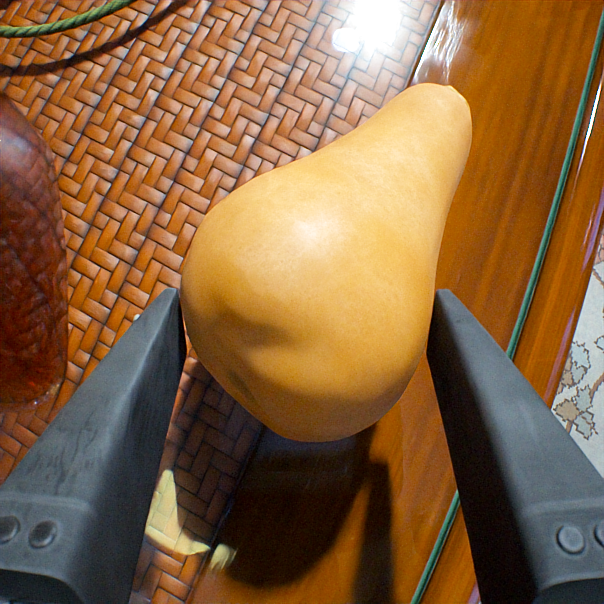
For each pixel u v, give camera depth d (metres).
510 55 0.197
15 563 0.067
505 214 0.185
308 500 0.167
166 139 0.189
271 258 0.105
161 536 0.166
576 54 0.198
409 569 0.164
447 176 0.141
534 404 0.094
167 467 0.170
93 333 0.177
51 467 0.082
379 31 0.199
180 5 0.199
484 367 0.104
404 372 0.116
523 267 0.182
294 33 0.198
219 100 0.192
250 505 0.166
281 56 0.196
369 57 0.197
